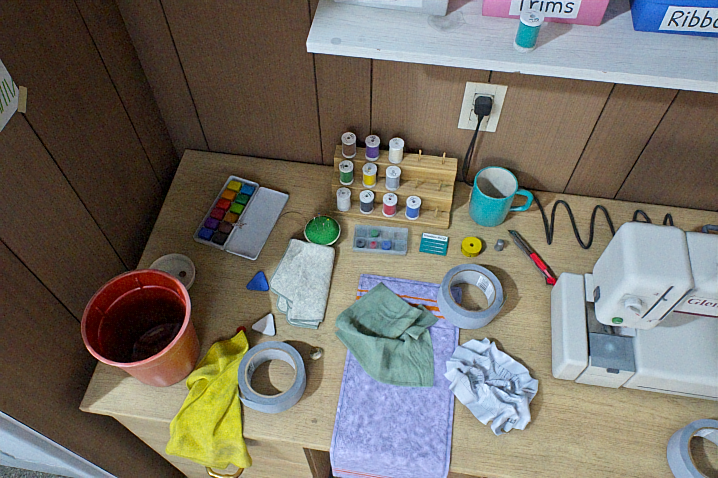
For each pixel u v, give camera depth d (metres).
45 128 0.854
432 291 1.096
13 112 0.781
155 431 1.130
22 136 0.807
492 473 0.928
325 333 1.058
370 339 1.005
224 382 0.993
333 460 0.976
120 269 1.132
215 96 1.150
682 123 1.022
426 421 0.968
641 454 0.941
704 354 0.940
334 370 1.021
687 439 0.909
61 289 0.946
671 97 0.980
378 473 1.002
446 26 0.770
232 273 1.126
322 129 1.180
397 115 1.115
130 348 1.032
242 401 0.976
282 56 1.039
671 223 1.171
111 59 1.005
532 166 1.173
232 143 1.262
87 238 1.002
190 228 1.182
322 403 0.990
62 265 0.940
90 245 1.015
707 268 0.789
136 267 1.198
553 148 1.122
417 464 0.935
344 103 1.110
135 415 0.983
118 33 1.016
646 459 0.937
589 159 1.132
